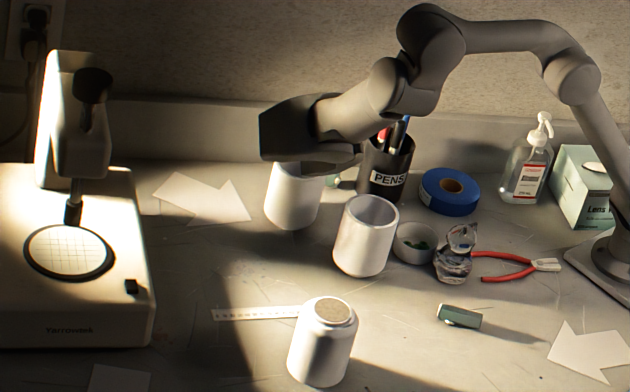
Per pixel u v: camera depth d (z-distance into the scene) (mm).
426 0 2198
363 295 2078
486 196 2359
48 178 1906
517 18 2273
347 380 1933
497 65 2315
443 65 1810
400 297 2098
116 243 1879
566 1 2285
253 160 2240
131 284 1820
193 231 2076
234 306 1979
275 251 2095
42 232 1847
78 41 2045
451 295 2136
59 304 1767
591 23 2327
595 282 2260
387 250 2089
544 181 2443
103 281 1817
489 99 2350
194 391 1834
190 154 2195
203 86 2158
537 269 2245
